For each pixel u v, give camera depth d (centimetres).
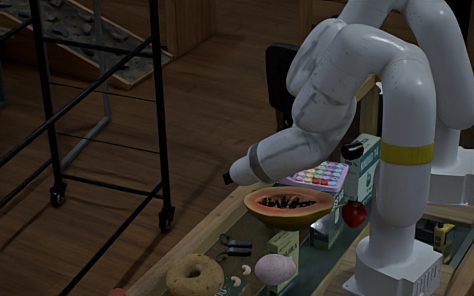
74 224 353.6
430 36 166.2
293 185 203.7
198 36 497.9
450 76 170.0
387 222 150.0
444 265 175.7
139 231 348.7
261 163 157.7
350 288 169.5
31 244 342.8
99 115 431.1
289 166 155.0
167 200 344.1
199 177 381.5
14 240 345.3
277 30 515.3
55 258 335.0
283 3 551.0
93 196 370.5
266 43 499.9
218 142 406.6
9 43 482.6
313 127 151.1
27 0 494.5
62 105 440.8
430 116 138.6
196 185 376.1
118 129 418.9
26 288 320.2
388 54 144.7
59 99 446.4
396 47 145.0
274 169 156.8
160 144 332.1
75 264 331.6
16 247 341.4
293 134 154.7
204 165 389.7
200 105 437.8
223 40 504.6
